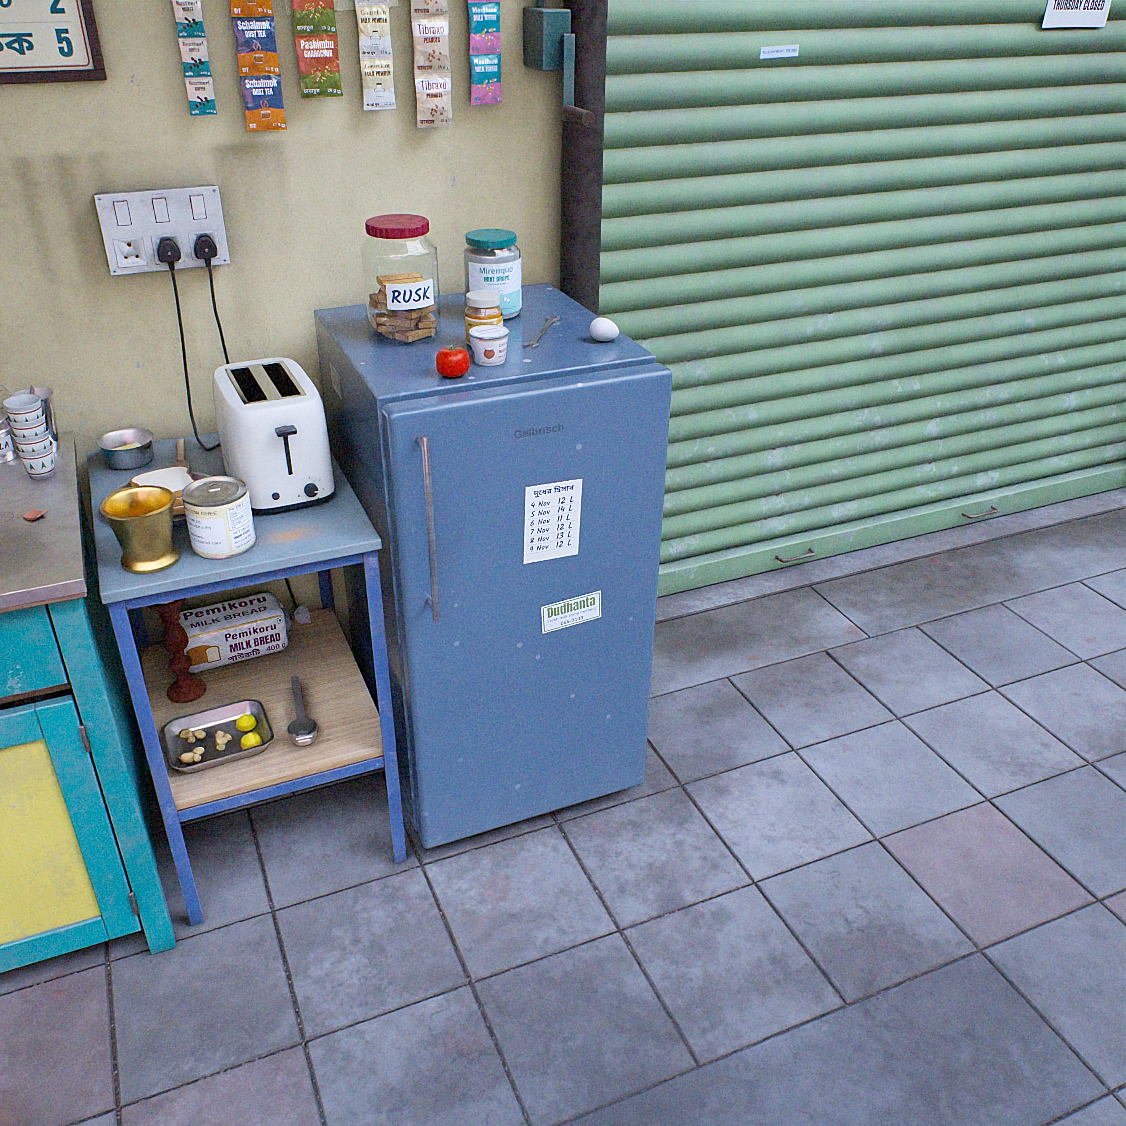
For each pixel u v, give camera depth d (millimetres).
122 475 1901
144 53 1734
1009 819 2216
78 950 1917
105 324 1914
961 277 2850
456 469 1674
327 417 2103
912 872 2083
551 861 2106
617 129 2258
